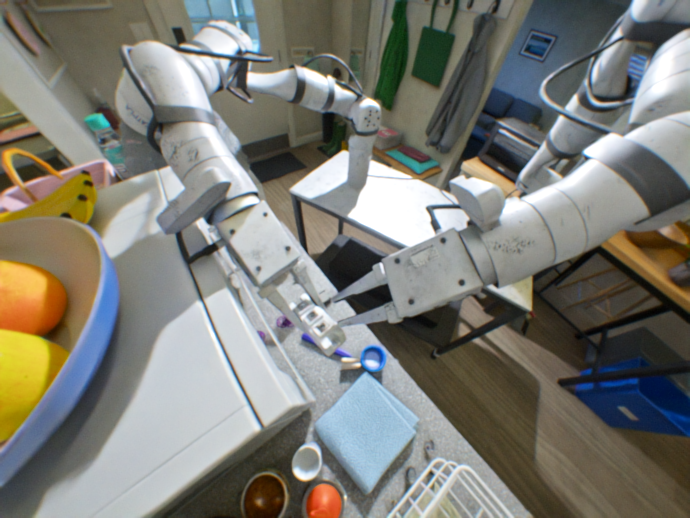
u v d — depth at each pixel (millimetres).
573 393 1259
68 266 164
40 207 198
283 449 331
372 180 915
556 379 1307
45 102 702
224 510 272
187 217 185
